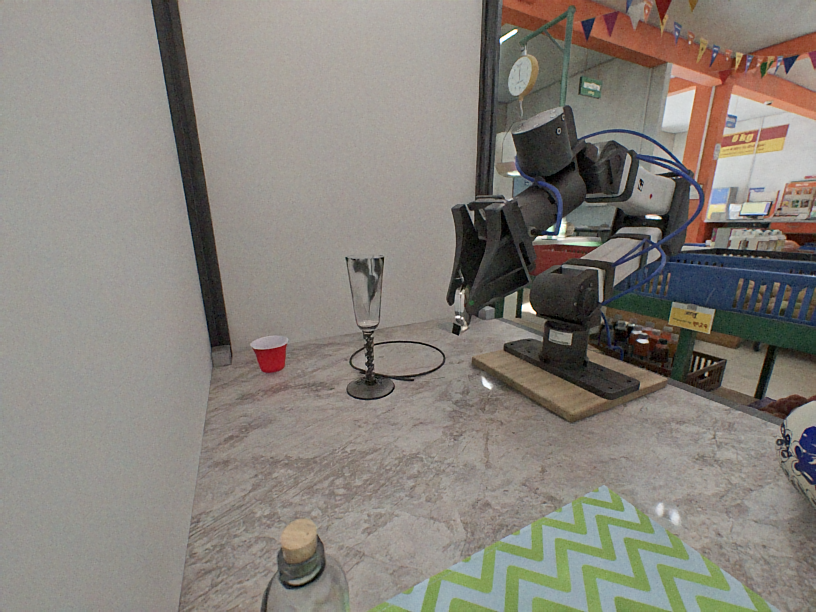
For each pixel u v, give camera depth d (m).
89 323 0.149
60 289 0.130
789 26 4.470
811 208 6.218
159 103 0.412
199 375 0.427
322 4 0.574
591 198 0.499
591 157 0.399
